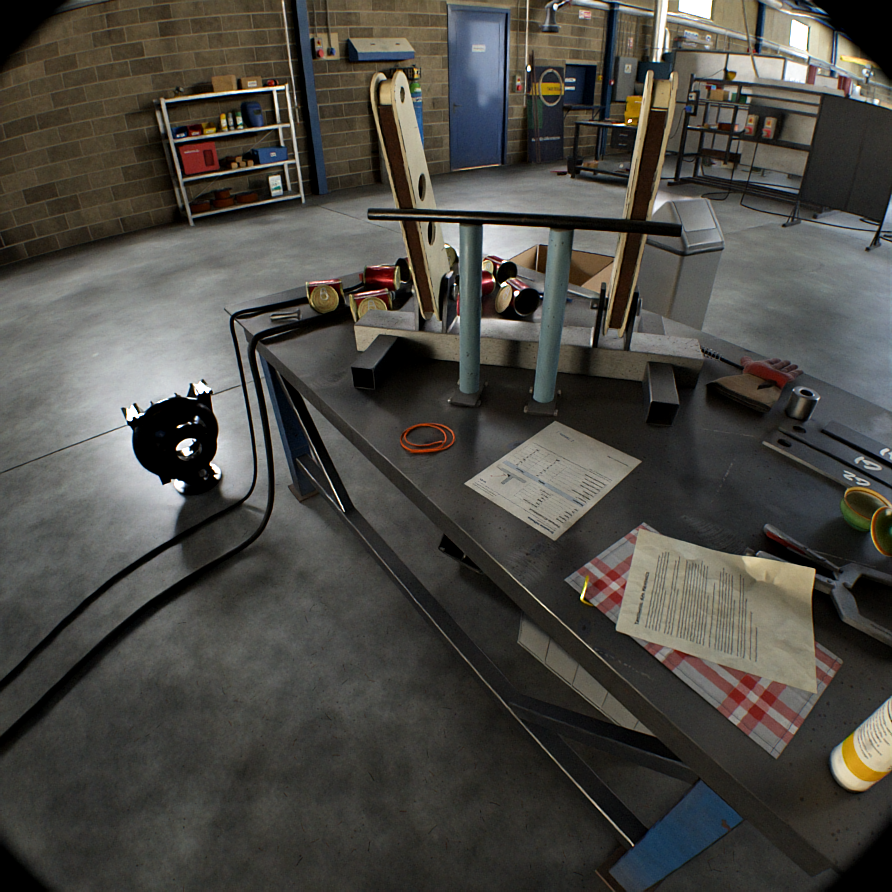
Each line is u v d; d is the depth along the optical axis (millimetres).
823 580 732
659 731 697
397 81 825
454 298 1308
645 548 829
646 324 1389
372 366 1235
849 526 846
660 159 810
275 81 6000
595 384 1254
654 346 1237
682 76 9042
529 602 864
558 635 828
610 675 747
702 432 1083
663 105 741
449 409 1183
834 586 724
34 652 1501
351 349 1448
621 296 1104
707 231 2649
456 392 1227
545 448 1052
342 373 1336
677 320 2873
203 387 1999
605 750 885
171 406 1925
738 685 633
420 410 1183
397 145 911
